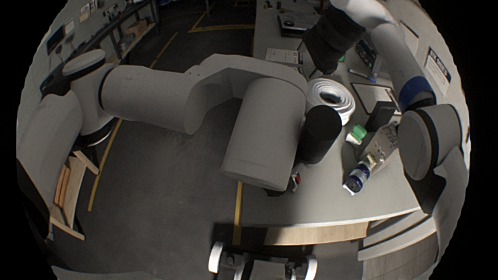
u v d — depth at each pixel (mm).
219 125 1727
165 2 4137
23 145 66
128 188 1433
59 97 141
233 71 200
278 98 184
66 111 151
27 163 68
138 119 220
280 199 452
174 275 1065
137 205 1353
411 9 353
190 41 2686
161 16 3840
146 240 1202
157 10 3306
